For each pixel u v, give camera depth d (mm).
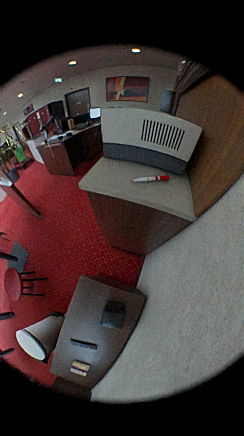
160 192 332
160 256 561
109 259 1080
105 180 355
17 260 969
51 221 1285
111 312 309
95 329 362
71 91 1054
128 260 1077
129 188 336
